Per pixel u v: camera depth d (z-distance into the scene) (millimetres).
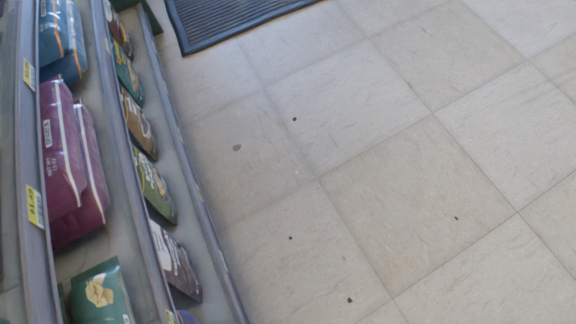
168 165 839
